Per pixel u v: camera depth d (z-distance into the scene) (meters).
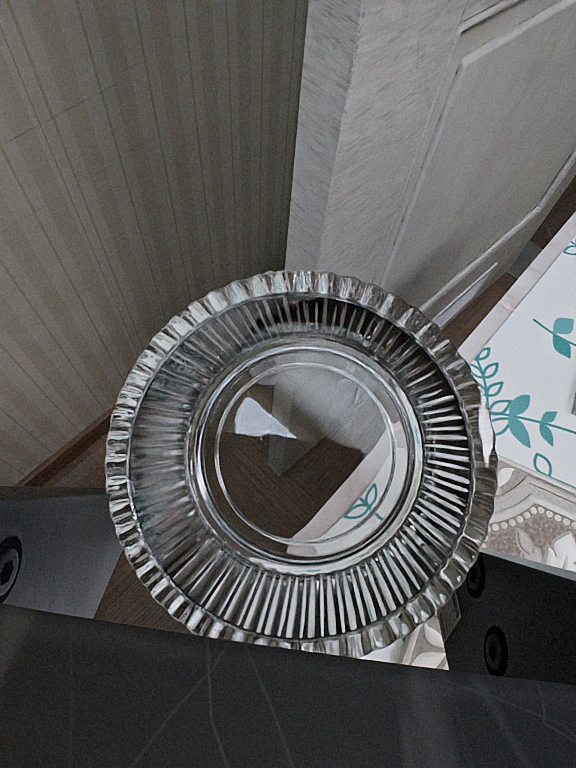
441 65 0.345
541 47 0.465
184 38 0.595
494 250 1.009
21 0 0.439
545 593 0.072
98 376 0.950
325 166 0.348
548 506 0.313
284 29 0.707
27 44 0.469
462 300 1.163
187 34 0.594
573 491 0.319
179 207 0.800
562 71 0.556
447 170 0.519
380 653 0.280
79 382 0.916
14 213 0.583
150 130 0.652
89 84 0.545
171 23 0.568
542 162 0.797
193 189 0.796
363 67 0.285
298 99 0.840
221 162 0.803
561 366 0.371
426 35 0.306
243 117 0.769
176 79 0.628
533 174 0.811
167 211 0.785
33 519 0.064
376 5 0.255
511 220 0.949
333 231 0.412
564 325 0.388
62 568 0.077
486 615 0.088
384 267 0.617
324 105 0.312
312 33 0.284
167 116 0.658
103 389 0.994
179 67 0.619
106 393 1.013
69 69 0.517
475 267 0.987
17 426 0.862
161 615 0.951
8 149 0.526
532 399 0.358
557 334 0.384
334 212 0.389
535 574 0.075
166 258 0.865
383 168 0.395
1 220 0.576
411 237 0.590
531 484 0.321
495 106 0.488
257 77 0.733
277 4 0.665
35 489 0.079
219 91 0.696
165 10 0.552
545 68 0.511
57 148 0.569
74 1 0.474
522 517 0.311
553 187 1.005
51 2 0.459
